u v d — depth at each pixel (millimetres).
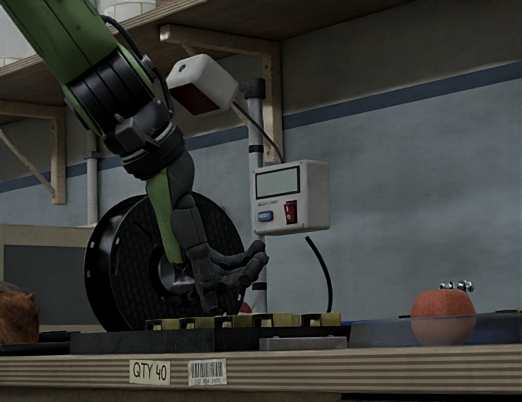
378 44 2083
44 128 2883
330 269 2141
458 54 1949
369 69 2095
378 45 2082
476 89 1918
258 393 1045
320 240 2164
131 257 1550
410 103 2021
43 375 1228
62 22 1168
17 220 2955
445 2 1975
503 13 1886
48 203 2852
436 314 1257
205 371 1034
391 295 2031
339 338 1268
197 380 1041
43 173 2875
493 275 1875
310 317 1326
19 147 2966
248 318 1324
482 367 815
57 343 1488
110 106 1203
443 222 1955
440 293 1265
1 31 3065
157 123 1222
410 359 864
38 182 2890
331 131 2157
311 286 2175
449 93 1959
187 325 1374
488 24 1907
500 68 1885
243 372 998
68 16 1168
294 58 2240
